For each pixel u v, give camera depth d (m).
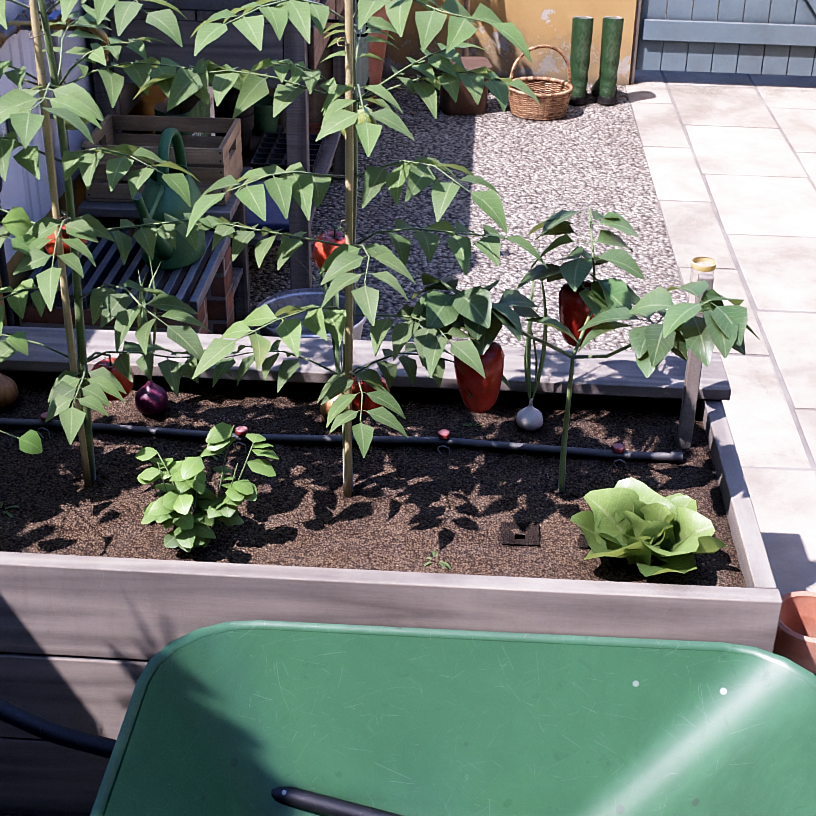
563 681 1.741
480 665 1.744
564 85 5.881
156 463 2.057
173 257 3.162
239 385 2.534
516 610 1.947
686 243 4.435
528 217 4.612
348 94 1.867
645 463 2.308
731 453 2.267
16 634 2.025
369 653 1.750
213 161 3.370
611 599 1.927
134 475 2.252
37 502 2.178
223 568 1.961
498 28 1.680
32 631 2.020
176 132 3.174
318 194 1.858
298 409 2.455
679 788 1.707
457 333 1.930
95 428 2.361
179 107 3.983
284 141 4.530
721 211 4.697
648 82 6.113
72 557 1.978
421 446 2.347
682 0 5.909
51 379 2.539
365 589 1.944
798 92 6.023
